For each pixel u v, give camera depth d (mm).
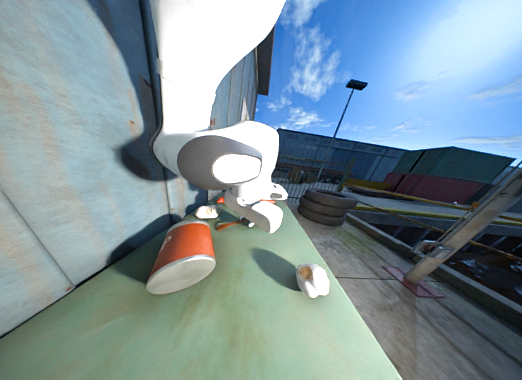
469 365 605
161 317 120
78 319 112
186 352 101
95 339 101
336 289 175
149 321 117
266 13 96
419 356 613
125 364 92
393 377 102
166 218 269
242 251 226
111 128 145
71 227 128
